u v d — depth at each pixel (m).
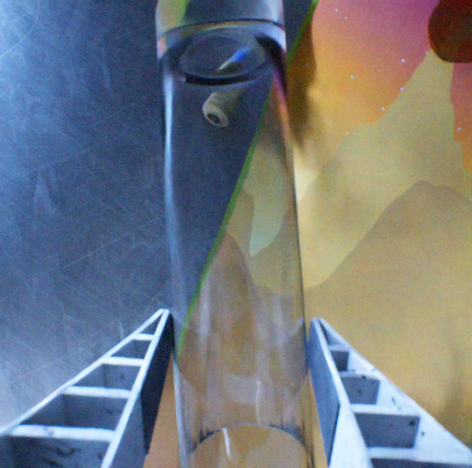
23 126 0.233
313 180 0.218
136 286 0.216
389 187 0.222
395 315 0.211
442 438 0.087
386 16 0.240
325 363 0.111
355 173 0.224
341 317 0.211
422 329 0.209
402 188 0.222
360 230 0.218
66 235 0.221
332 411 0.100
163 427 0.203
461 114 0.229
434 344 0.208
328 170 0.222
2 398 0.208
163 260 0.218
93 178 0.227
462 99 0.230
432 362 0.206
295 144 0.225
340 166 0.224
